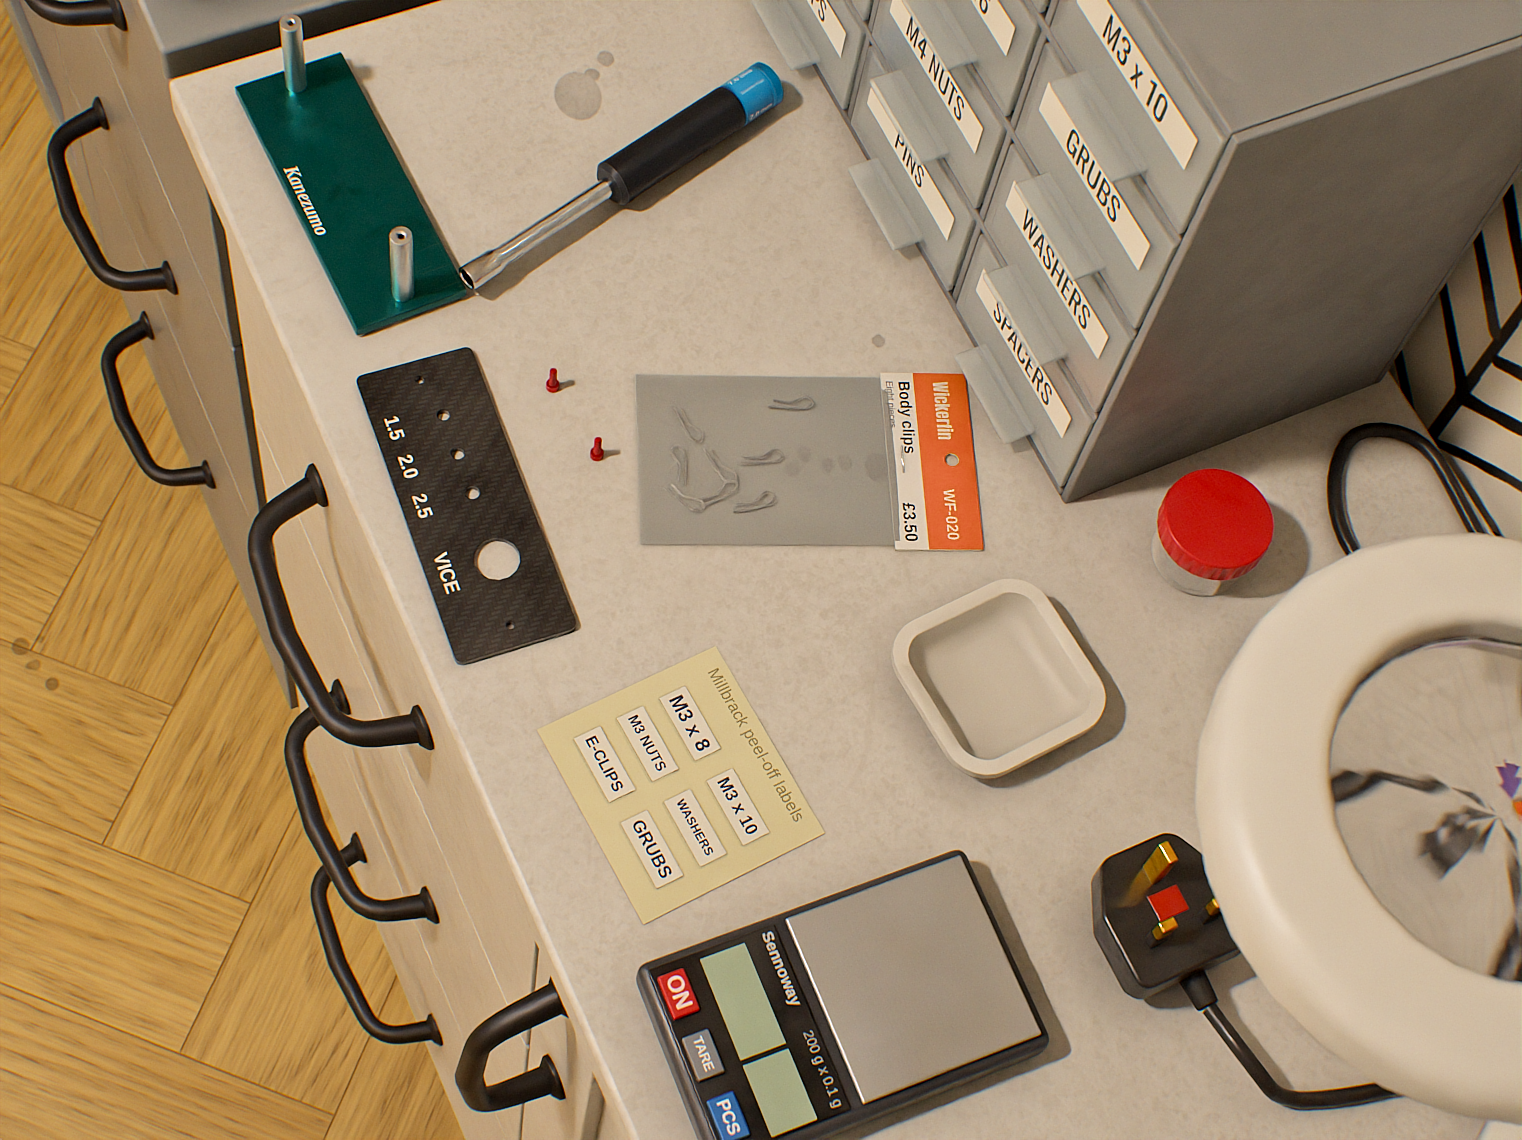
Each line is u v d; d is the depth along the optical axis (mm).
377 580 914
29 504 1789
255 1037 1627
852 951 826
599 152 994
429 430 921
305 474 1070
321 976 1651
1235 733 562
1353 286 878
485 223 971
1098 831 880
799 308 970
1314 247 829
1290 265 833
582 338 952
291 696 1642
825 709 890
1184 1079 841
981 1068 817
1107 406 876
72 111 1644
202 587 1775
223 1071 1614
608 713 879
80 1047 1610
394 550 900
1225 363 887
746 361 955
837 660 900
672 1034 808
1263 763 557
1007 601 907
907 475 938
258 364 1130
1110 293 843
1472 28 762
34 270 1882
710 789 870
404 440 918
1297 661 570
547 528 911
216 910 1664
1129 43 768
